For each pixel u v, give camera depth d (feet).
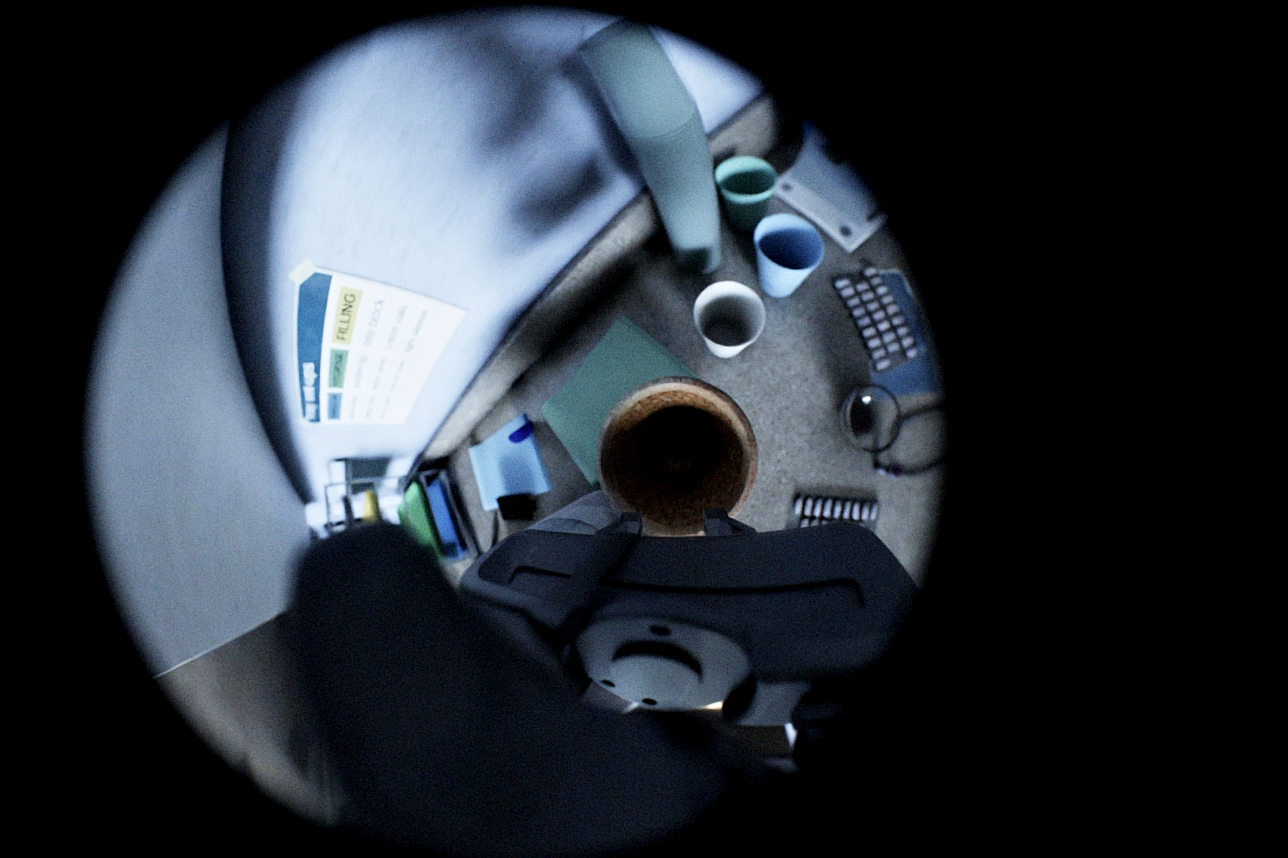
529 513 1.429
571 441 1.191
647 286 0.873
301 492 1.774
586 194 0.573
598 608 0.223
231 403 0.487
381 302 0.724
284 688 4.473
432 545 1.988
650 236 0.733
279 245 0.352
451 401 1.573
